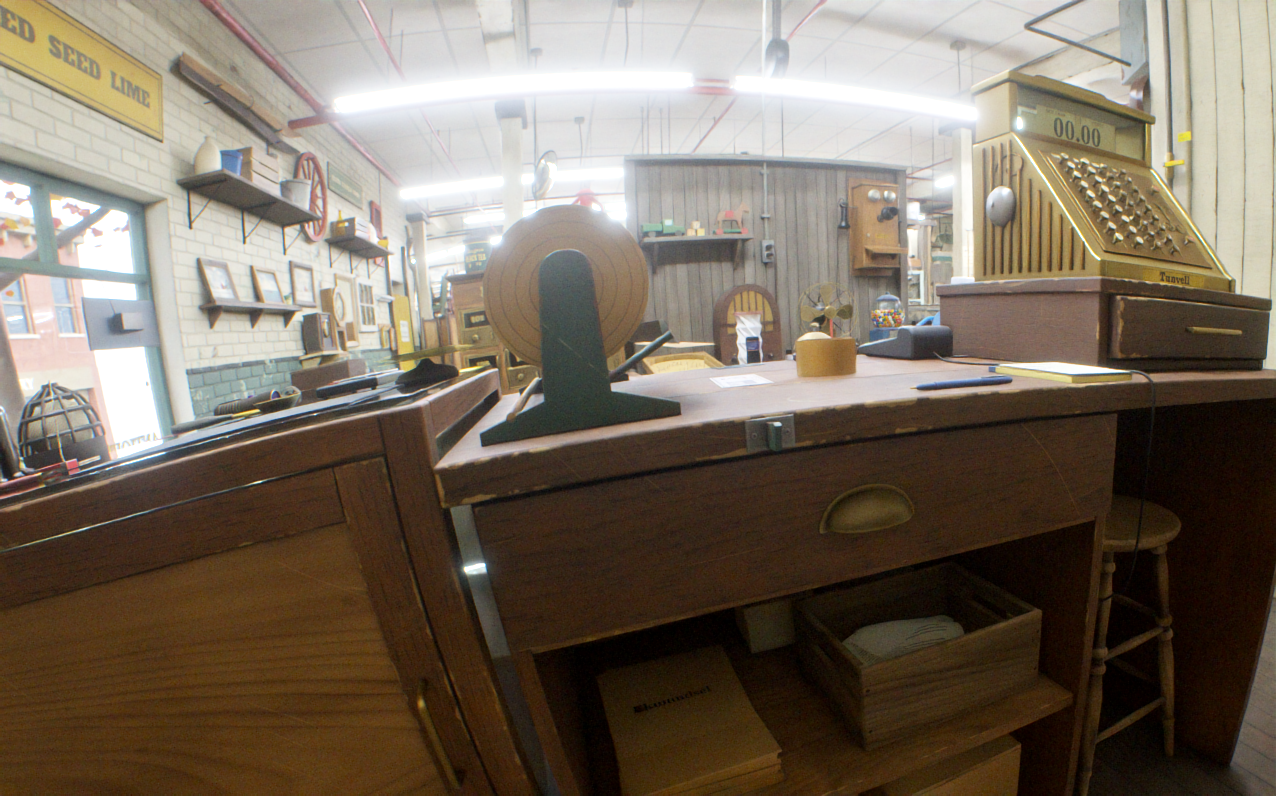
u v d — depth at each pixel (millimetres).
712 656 955
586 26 3327
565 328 462
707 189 2600
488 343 2108
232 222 2206
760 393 660
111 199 1263
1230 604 1279
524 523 452
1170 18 1850
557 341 461
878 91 4124
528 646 479
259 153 2091
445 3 2464
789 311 3007
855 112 6185
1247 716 1534
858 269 3100
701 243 2668
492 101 4210
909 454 623
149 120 1302
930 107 4442
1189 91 1933
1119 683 1631
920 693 835
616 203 9213
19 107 678
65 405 400
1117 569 1565
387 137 4208
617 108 5148
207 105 1721
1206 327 923
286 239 2972
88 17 831
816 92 3970
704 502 529
